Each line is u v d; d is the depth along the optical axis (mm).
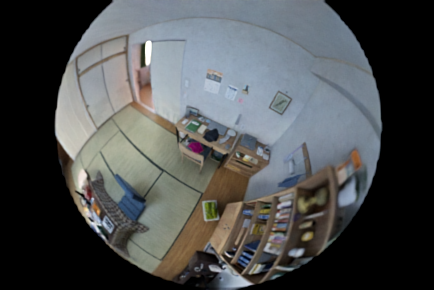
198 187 1624
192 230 1011
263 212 647
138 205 953
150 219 917
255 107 1438
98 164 1036
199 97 1716
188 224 1080
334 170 245
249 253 308
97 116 1459
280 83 1083
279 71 999
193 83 1586
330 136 495
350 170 134
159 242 629
